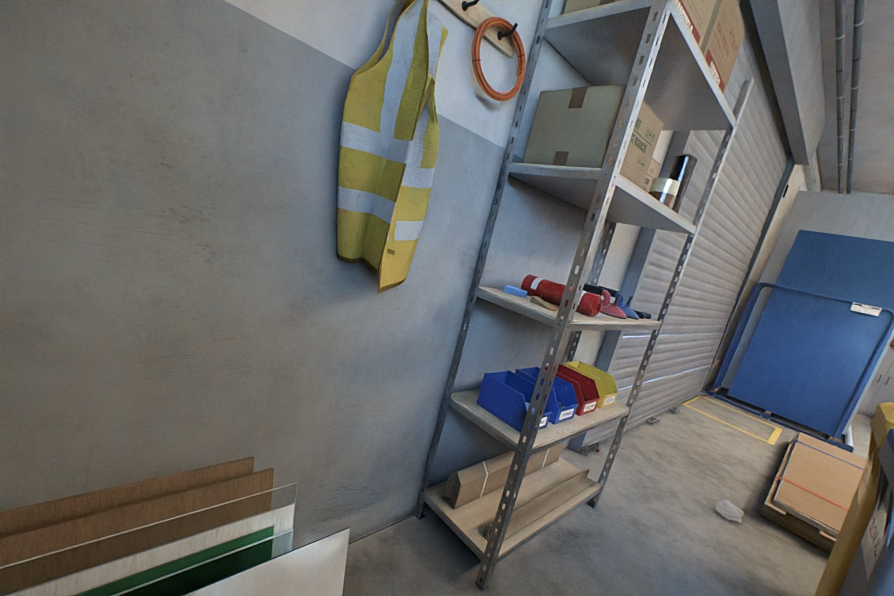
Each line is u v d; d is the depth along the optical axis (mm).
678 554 1777
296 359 1037
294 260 950
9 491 728
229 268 859
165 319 808
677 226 1557
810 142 3685
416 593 1277
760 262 4961
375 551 1396
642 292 2413
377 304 1158
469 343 1510
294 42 806
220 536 684
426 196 1042
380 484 1422
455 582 1353
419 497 1595
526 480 1836
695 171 2422
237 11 729
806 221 4554
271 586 589
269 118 819
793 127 3291
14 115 592
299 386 1069
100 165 672
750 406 4656
